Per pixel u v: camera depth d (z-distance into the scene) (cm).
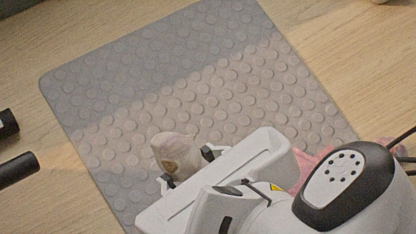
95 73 132.5
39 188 123.9
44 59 133.2
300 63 136.3
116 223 122.6
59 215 122.4
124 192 124.4
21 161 110.1
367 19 141.6
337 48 138.6
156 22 137.4
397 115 134.1
